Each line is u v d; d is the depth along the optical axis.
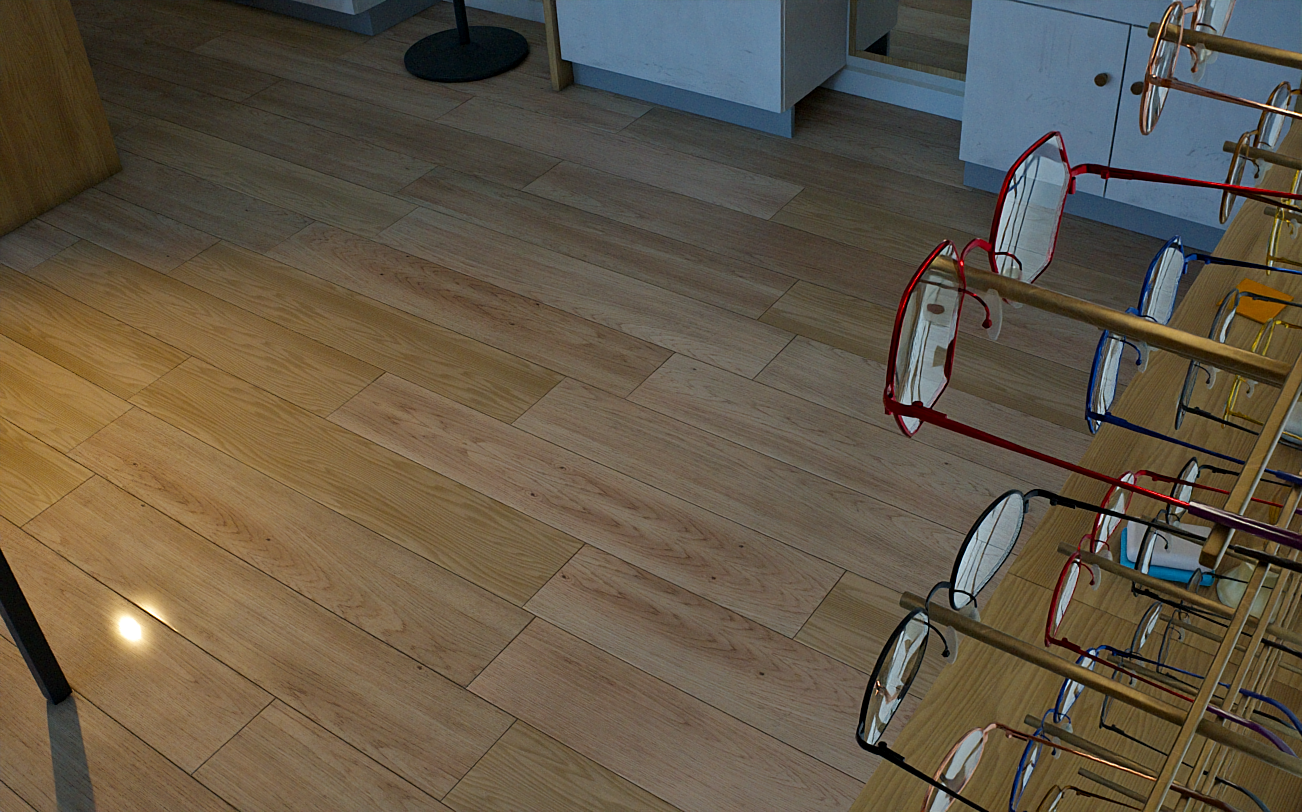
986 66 3.299
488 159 3.866
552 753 2.212
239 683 2.369
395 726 2.276
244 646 2.438
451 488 2.749
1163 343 0.339
